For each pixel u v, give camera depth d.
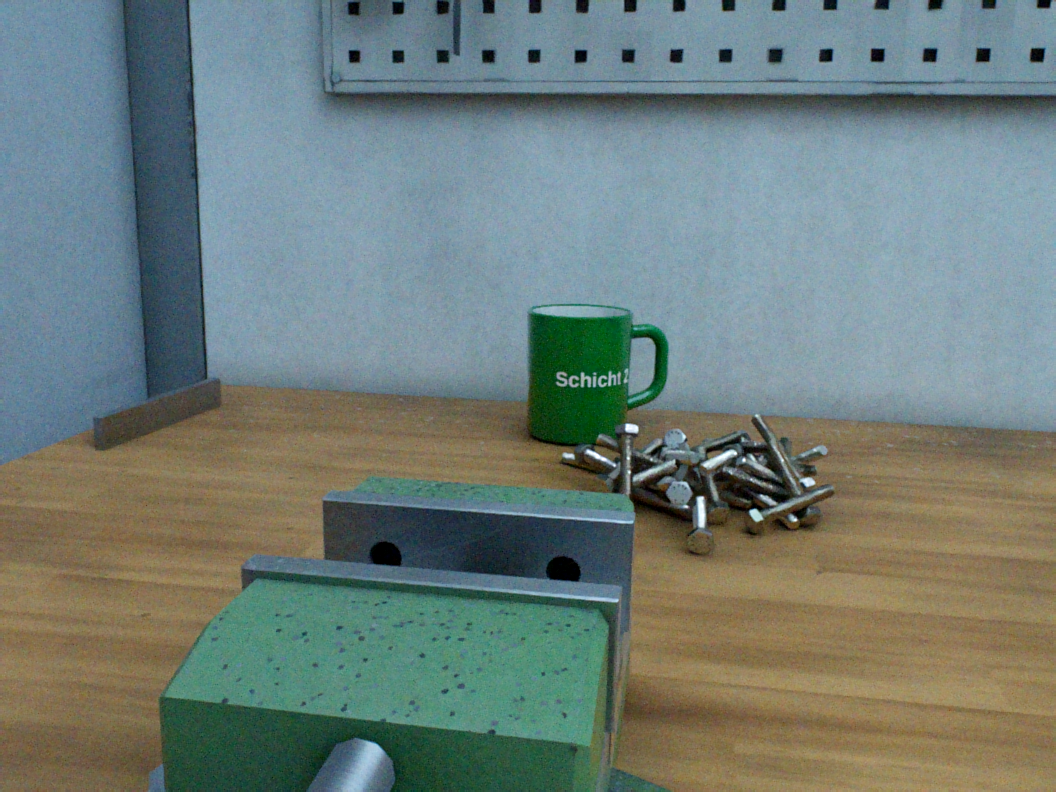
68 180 0.799
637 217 0.821
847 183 0.787
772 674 0.390
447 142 0.836
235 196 0.878
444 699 0.219
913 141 0.772
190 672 0.229
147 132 0.879
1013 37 0.730
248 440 0.720
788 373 0.826
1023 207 0.768
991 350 0.794
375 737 0.215
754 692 0.376
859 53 0.751
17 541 0.515
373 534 0.327
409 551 0.326
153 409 0.736
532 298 0.850
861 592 0.470
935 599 0.464
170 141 0.877
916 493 0.625
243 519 0.554
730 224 0.809
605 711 0.254
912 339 0.803
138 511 0.564
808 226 0.799
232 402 0.840
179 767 0.226
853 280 0.801
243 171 0.872
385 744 0.215
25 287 0.755
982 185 0.770
